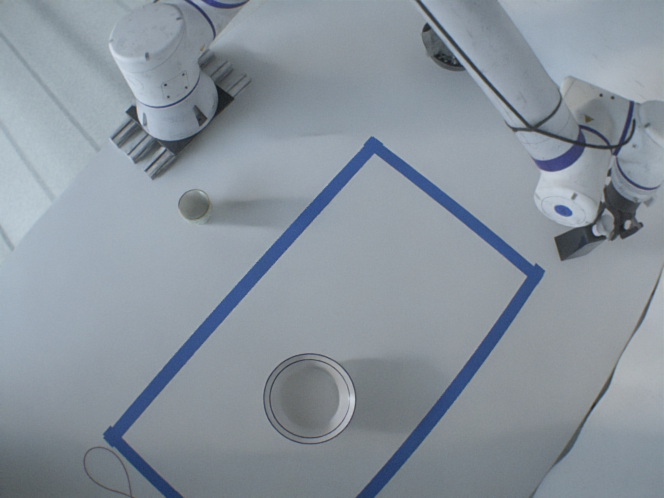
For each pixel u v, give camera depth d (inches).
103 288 38.95
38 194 73.00
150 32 31.77
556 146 22.78
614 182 29.14
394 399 37.16
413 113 44.52
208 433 35.92
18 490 33.19
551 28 41.24
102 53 81.57
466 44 19.64
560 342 38.69
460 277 40.14
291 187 42.01
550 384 37.63
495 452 35.96
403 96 45.04
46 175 74.03
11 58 81.75
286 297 39.28
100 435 35.32
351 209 41.59
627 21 33.37
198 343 37.97
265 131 43.53
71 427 35.32
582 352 38.45
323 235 40.86
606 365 38.11
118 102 78.28
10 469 33.69
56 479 33.81
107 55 81.41
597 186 23.87
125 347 37.61
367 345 38.36
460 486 35.12
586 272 40.56
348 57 46.20
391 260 40.41
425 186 42.39
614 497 25.10
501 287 39.98
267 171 42.39
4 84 79.78
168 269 39.63
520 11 41.92
